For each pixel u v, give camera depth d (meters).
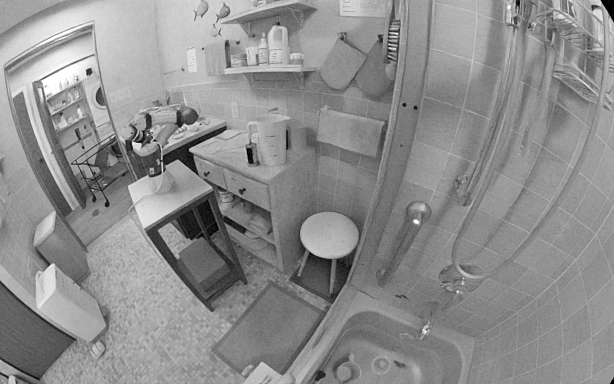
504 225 0.357
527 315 0.331
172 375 0.744
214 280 1.117
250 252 1.507
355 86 0.762
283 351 0.941
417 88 0.349
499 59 0.203
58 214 1.000
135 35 1.074
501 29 0.161
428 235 0.527
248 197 0.986
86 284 1.074
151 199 0.738
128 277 1.227
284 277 1.342
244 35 0.875
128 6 0.827
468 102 0.298
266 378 0.549
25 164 0.592
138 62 1.255
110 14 0.736
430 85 0.331
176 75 1.402
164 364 0.786
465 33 0.219
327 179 1.130
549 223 0.253
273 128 0.779
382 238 0.639
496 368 0.328
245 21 0.780
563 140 0.166
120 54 1.059
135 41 1.111
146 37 1.178
